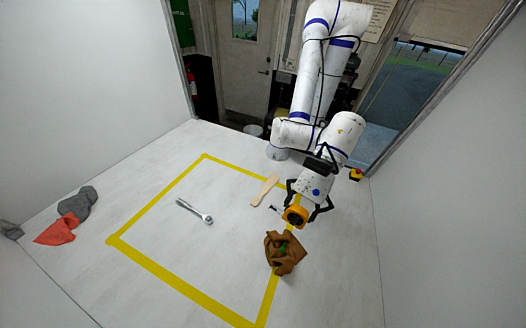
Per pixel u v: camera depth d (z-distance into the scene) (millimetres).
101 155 876
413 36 1224
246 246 697
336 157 409
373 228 817
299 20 1520
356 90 1717
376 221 831
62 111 667
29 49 522
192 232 717
